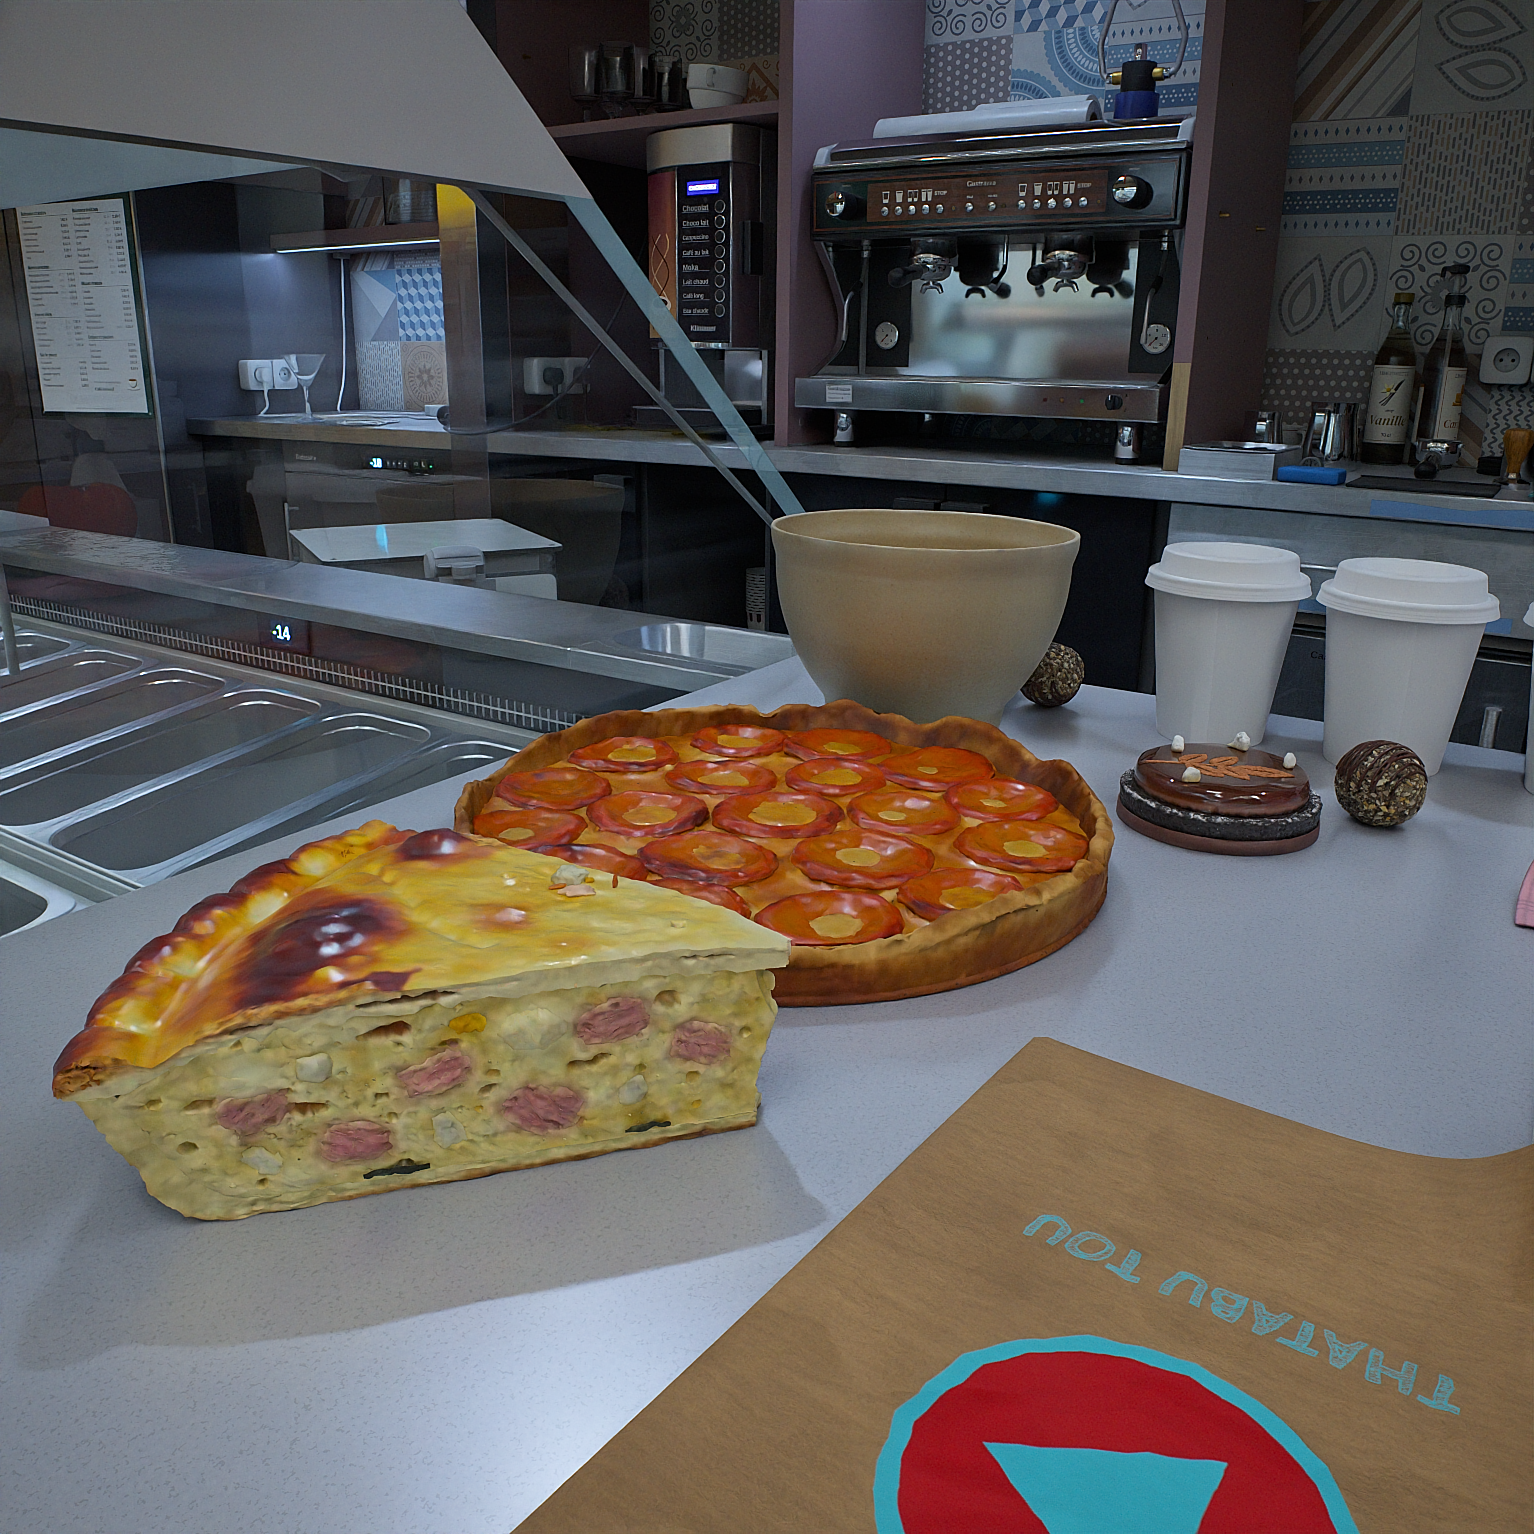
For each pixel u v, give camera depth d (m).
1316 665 1.965
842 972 0.389
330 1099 0.288
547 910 0.327
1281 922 0.452
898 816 0.509
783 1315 0.261
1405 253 2.194
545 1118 0.308
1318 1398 0.241
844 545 0.597
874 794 0.525
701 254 2.442
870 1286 0.270
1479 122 2.079
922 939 0.393
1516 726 1.828
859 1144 0.323
